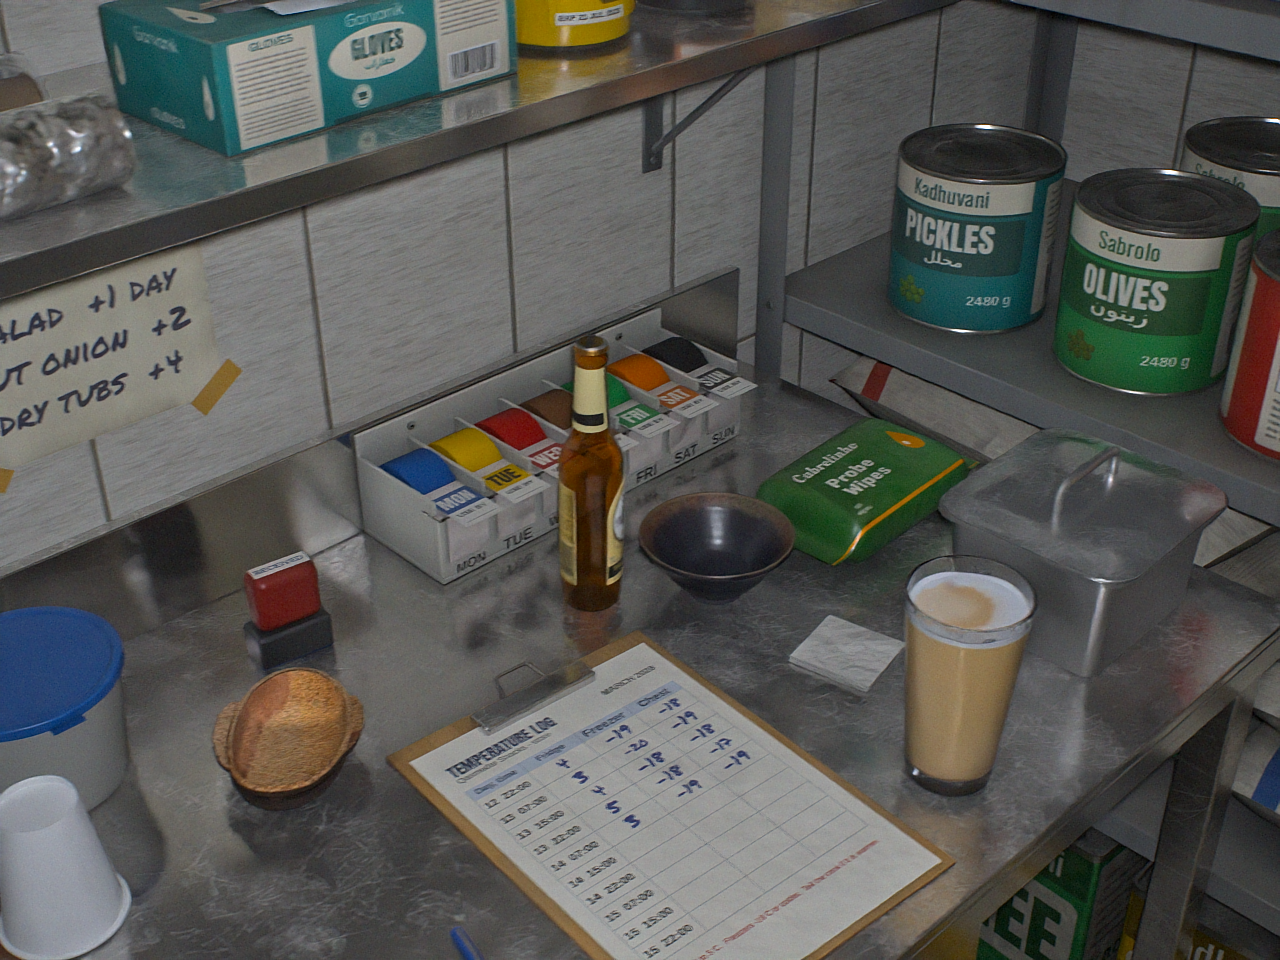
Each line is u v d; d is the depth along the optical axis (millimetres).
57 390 1112
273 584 1149
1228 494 1284
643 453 1379
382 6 920
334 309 1257
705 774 1072
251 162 878
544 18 1037
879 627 1219
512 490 1269
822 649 1187
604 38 1053
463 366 1380
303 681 1131
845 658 1178
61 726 994
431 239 1300
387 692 1156
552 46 1064
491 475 1289
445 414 1347
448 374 1371
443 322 1344
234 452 1242
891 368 1637
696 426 1418
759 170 1558
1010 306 1481
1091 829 1635
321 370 1272
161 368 1165
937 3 1207
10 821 922
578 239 1419
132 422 1165
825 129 1606
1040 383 1409
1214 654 1187
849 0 1158
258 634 1168
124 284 1117
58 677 1028
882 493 1289
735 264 1588
